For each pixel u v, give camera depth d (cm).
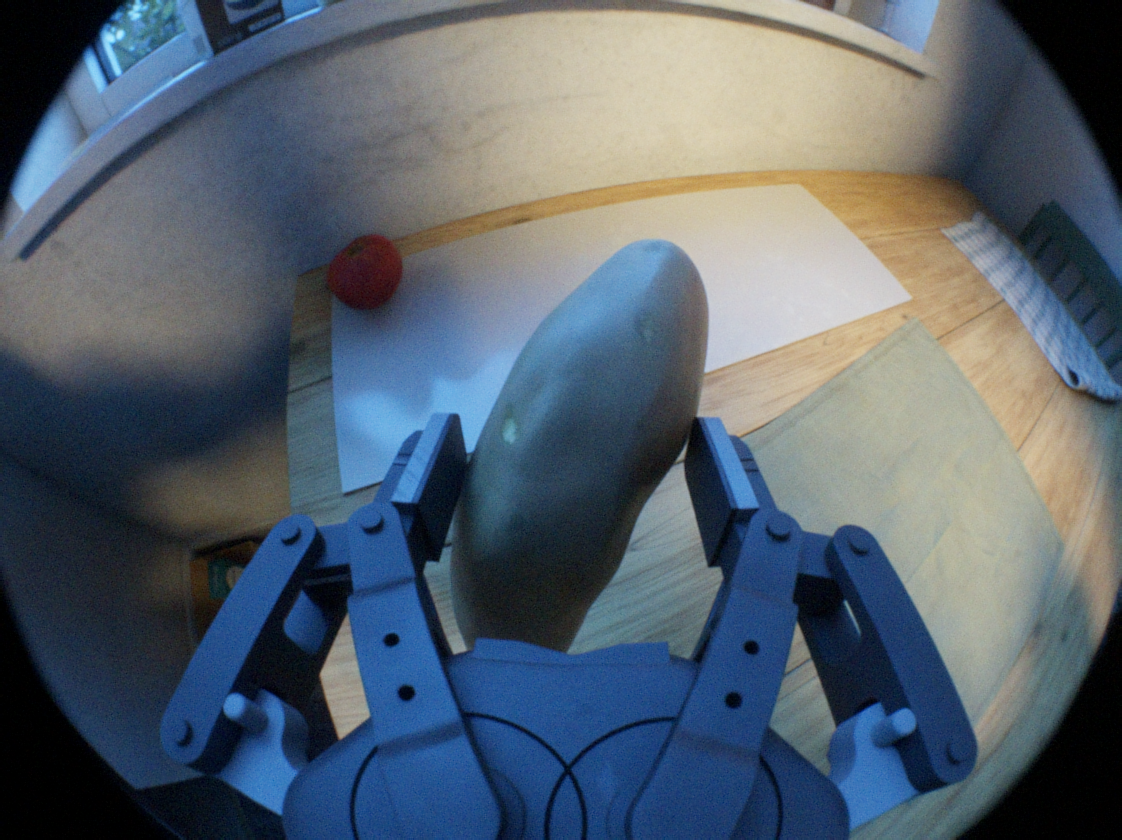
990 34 24.3
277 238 33.9
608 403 9.5
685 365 10.1
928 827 9.8
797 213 40.1
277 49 17.2
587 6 25.4
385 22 19.4
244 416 52.6
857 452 25.6
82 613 33.9
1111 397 26.0
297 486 24.8
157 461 49.9
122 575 50.0
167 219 25.0
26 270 15.4
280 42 16.9
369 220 37.5
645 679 5.1
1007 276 39.5
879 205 44.0
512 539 9.7
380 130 29.9
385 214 37.8
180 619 63.2
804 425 26.8
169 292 31.0
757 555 6.8
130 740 28.7
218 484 63.4
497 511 9.9
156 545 65.3
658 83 34.5
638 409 9.4
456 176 37.4
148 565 59.9
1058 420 26.2
